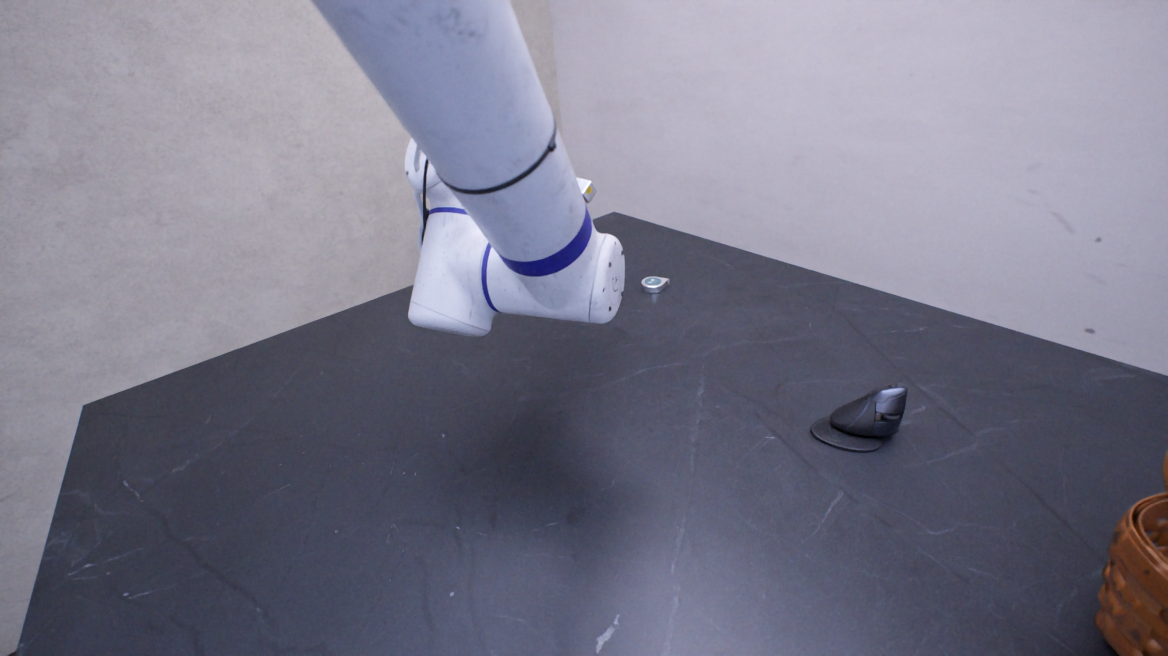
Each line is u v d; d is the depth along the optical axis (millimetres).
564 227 394
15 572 1179
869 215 1063
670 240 1238
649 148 1484
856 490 547
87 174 1022
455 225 533
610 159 1641
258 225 1257
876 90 959
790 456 597
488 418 709
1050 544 474
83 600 516
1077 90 751
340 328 991
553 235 392
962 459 570
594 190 691
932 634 416
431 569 510
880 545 488
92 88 984
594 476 598
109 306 1120
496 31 257
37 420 1107
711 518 533
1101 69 724
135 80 1019
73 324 1090
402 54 241
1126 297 799
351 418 738
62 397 1122
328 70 1239
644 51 1356
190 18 1041
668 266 1104
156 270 1153
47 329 1065
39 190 985
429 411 736
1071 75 749
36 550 1191
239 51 1112
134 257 1118
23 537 1165
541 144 326
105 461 705
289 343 956
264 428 736
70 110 975
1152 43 678
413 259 1574
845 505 531
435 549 531
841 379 713
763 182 1230
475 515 564
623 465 609
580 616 455
